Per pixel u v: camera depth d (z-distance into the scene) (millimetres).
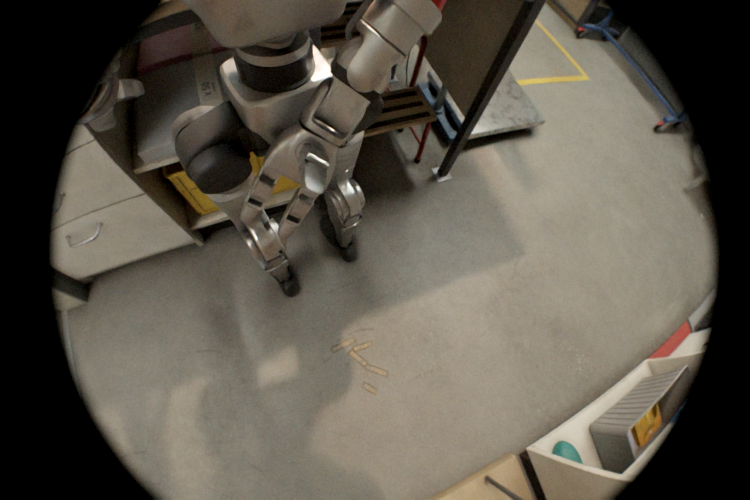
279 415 862
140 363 842
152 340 873
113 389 796
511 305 1105
